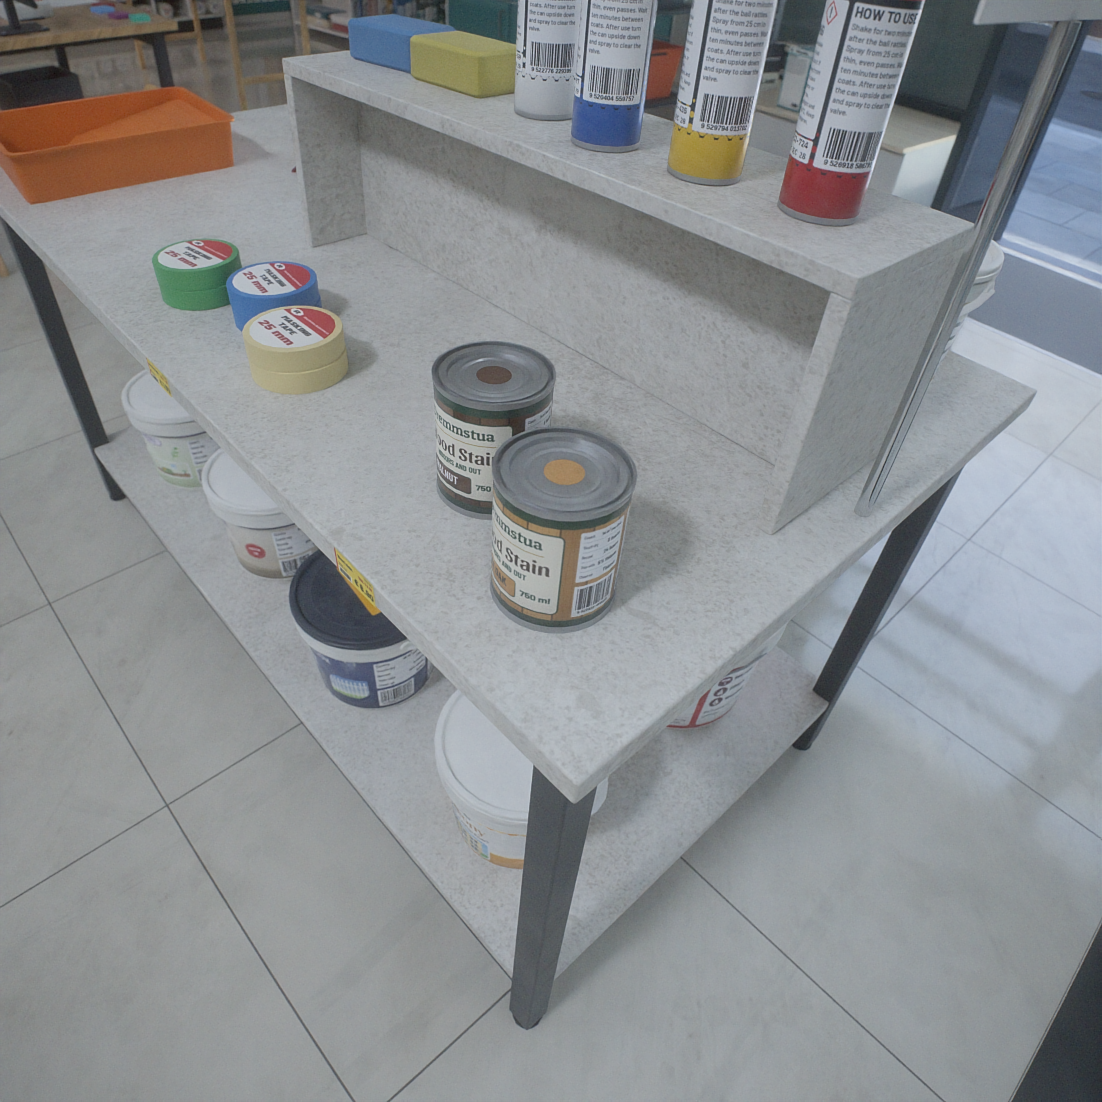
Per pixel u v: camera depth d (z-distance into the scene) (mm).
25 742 1330
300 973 1090
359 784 1147
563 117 751
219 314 912
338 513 662
